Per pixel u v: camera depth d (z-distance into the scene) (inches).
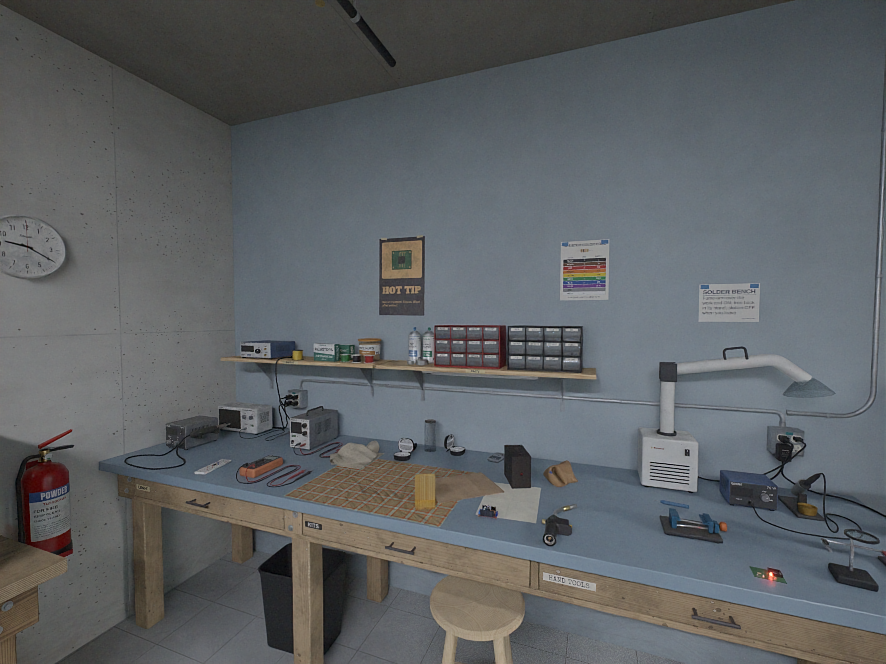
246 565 99.40
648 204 70.62
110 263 78.31
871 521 54.16
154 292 86.21
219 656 72.61
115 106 78.71
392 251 88.46
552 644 75.36
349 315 93.03
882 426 60.73
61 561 49.15
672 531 50.36
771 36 63.67
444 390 85.10
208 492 66.59
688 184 68.39
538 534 50.80
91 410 75.72
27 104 66.58
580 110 73.94
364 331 91.79
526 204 77.99
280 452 81.85
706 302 68.09
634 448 72.89
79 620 74.45
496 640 51.26
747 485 57.75
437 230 84.64
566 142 75.00
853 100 60.49
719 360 62.54
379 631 78.45
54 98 69.87
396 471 71.64
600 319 74.09
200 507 70.17
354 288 92.29
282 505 61.17
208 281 98.19
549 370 69.58
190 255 93.73
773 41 63.60
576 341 67.92
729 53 65.68
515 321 79.60
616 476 69.55
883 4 58.92
